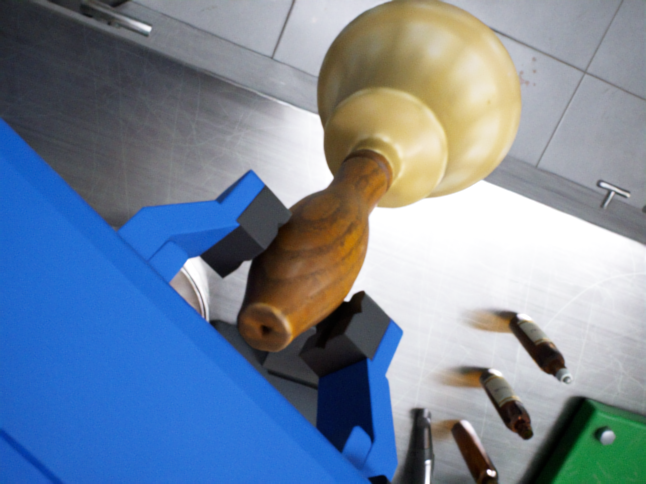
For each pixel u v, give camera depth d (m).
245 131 0.453
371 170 0.209
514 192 0.494
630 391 0.570
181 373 0.118
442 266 0.506
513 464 0.581
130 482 0.105
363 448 0.147
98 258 0.117
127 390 0.111
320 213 0.171
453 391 0.547
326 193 0.183
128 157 0.449
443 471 0.573
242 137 0.454
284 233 0.164
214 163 0.457
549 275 0.521
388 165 0.217
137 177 0.454
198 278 0.474
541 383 0.555
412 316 0.518
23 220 0.111
